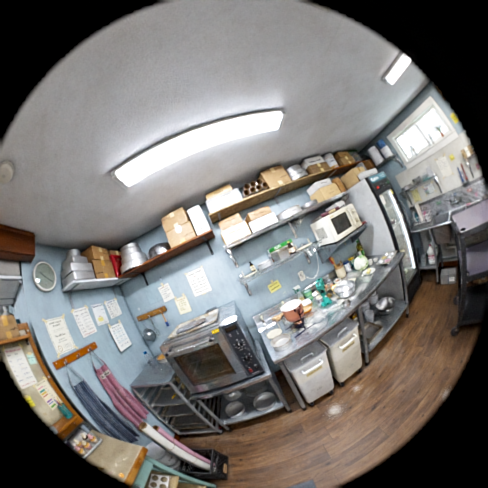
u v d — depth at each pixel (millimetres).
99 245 1289
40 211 411
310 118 897
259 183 1539
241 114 724
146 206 1221
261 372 983
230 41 221
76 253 884
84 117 261
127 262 1303
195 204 1682
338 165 1641
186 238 1397
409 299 1086
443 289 643
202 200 1670
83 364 576
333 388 924
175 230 1400
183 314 1614
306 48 245
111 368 832
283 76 469
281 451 448
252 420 945
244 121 742
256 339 1609
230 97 570
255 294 1669
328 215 1372
